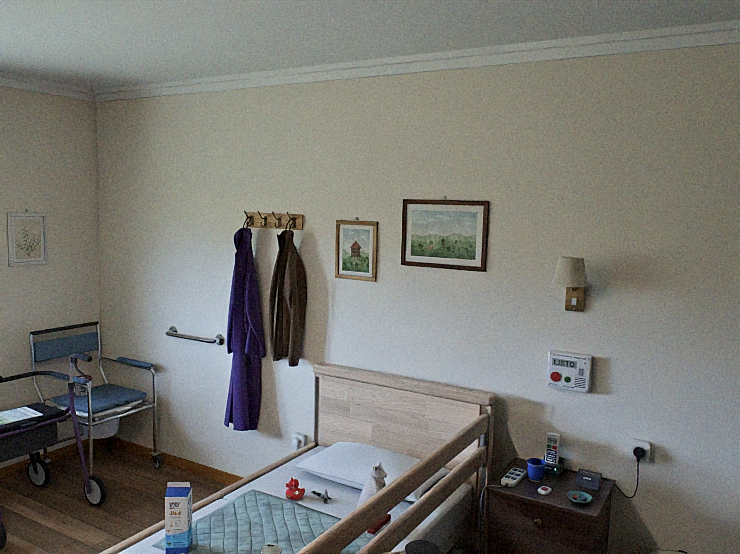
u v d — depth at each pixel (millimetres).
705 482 2666
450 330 3203
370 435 3322
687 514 2712
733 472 2609
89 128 4406
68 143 4280
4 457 3436
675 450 2714
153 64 3500
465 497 2952
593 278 2825
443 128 3127
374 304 3418
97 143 4464
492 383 3113
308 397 3703
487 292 3085
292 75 3534
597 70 2741
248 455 3986
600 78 2737
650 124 2653
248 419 3775
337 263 3497
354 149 3397
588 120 2778
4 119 3903
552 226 2897
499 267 3043
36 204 4123
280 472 3105
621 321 2781
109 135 4392
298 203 3617
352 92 3373
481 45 2900
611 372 2821
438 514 2725
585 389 2841
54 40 3024
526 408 3035
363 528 2013
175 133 4066
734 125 2501
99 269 4568
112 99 4311
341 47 3008
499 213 3019
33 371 3746
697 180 2583
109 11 2531
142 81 4012
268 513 2688
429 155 3178
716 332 2596
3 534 3196
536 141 2901
